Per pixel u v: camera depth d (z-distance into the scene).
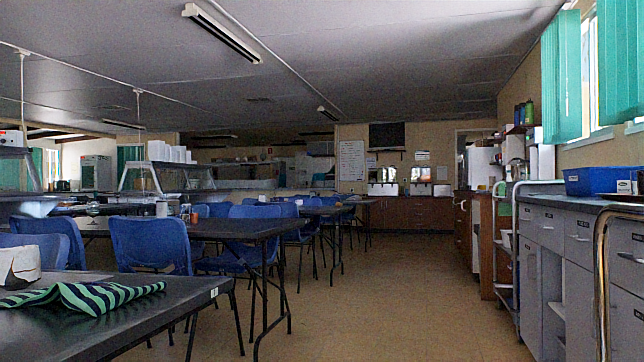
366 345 2.478
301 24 3.476
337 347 2.451
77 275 1.031
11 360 0.530
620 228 1.113
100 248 6.571
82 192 10.106
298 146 13.614
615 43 2.086
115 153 10.565
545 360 1.939
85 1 3.012
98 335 0.617
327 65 4.662
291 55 4.296
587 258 1.345
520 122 3.994
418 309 3.189
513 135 4.451
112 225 2.059
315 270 4.199
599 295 0.763
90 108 7.049
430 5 3.131
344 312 3.129
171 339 2.491
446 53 4.275
